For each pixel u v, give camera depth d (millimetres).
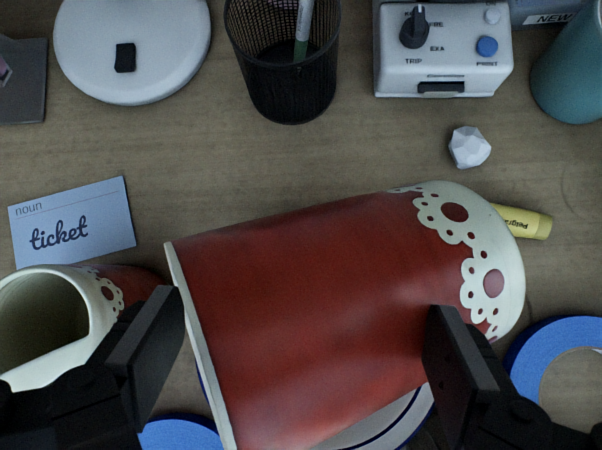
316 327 118
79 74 367
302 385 116
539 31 379
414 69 325
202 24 373
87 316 342
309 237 134
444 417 111
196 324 110
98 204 363
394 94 364
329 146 367
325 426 125
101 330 233
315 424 122
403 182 359
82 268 255
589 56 290
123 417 80
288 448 121
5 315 255
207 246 130
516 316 156
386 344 127
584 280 340
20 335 269
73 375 87
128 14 374
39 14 400
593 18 278
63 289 305
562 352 314
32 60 386
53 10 400
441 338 117
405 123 368
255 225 142
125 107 380
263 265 124
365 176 361
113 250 356
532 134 363
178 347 130
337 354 120
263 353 112
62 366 223
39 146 377
